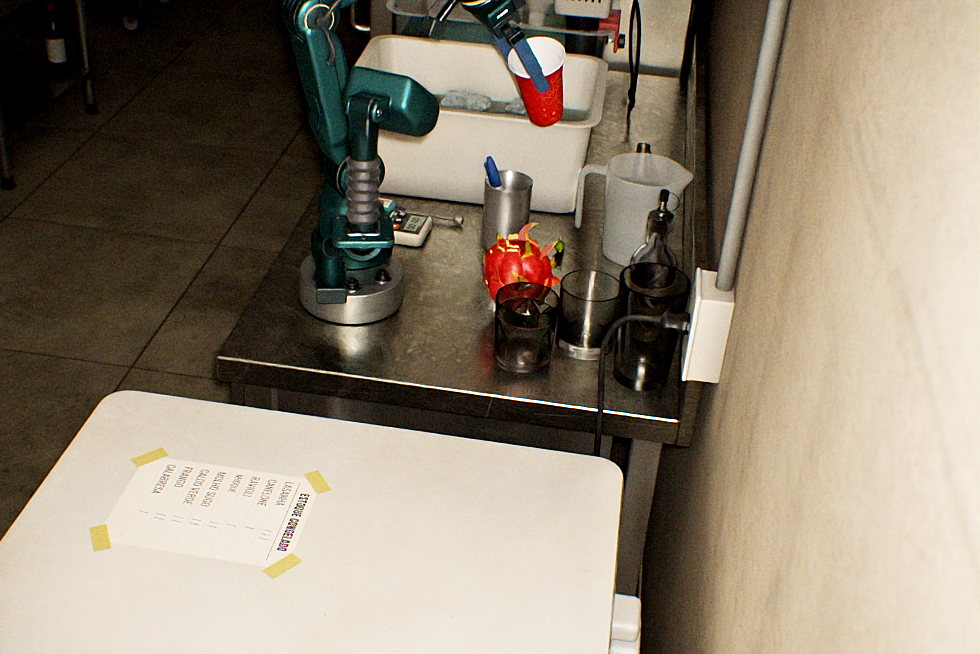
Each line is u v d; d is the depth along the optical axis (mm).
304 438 1471
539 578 1295
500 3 1556
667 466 2124
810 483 805
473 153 1985
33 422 2857
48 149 4097
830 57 956
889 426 617
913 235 620
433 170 2013
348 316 1696
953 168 562
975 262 510
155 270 3476
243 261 3550
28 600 1223
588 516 1384
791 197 1066
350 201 1233
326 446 1461
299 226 1939
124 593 1239
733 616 1077
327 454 1448
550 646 1215
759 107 1295
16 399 2927
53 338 3155
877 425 642
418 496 1394
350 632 1214
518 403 1586
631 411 1573
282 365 1613
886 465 612
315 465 1429
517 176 1907
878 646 581
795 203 1038
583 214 2037
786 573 848
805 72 1083
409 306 1756
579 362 1662
